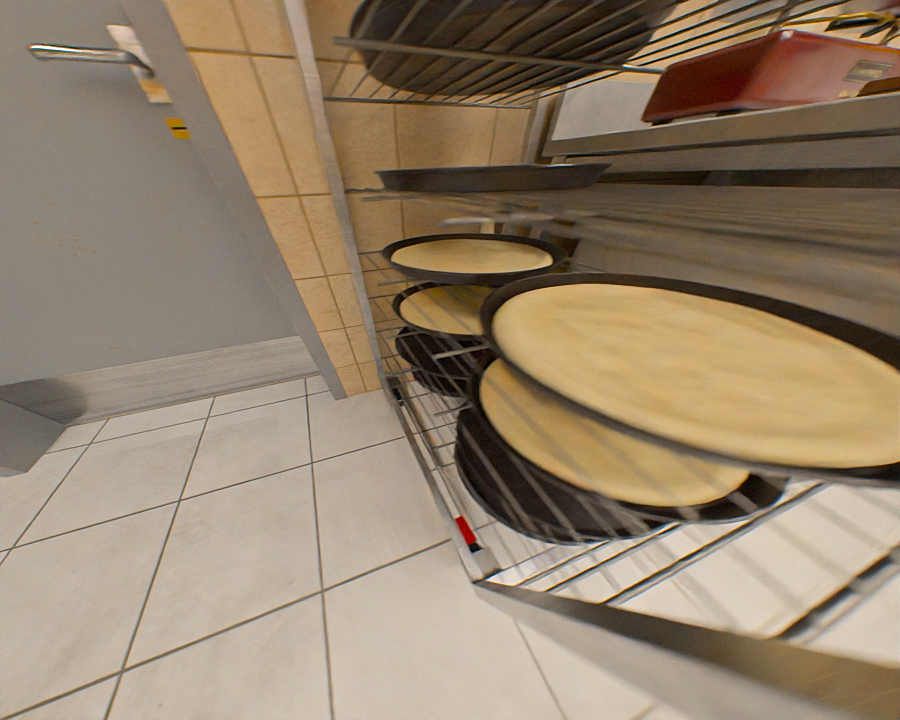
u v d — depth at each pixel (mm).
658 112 393
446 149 500
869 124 237
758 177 646
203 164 541
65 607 525
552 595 192
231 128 394
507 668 447
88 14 387
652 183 709
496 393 341
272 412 948
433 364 609
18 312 630
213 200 589
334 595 530
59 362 747
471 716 408
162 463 788
